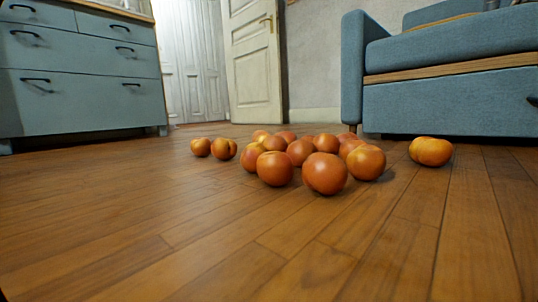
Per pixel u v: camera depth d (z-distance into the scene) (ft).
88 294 0.663
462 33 2.320
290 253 0.794
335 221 0.998
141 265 0.774
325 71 6.440
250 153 1.710
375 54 2.925
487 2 2.589
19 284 0.715
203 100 12.654
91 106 4.374
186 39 11.608
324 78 6.503
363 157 1.402
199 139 2.584
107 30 4.469
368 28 3.164
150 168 2.202
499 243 0.795
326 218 1.029
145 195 1.455
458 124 2.461
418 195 1.226
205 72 12.593
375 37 3.429
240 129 6.325
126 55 4.743
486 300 0.574
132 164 2.435
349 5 5.652
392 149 2.481
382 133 3.234
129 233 0.991
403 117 2.822
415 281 0.643
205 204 1.261
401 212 1.046
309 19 6.505
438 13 4.134
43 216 1.227
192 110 12.238
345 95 3.298
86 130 4.348
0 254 0.883
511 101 2.164
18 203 1.447
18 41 3.612
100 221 1.124
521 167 1.623
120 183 1.753
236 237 0.913
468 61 2.382
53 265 0.806
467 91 2.365
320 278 0.670
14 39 3.575
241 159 1.750
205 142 2.567
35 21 3.737
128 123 4.876
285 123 7.804
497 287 0.611
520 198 1.134
